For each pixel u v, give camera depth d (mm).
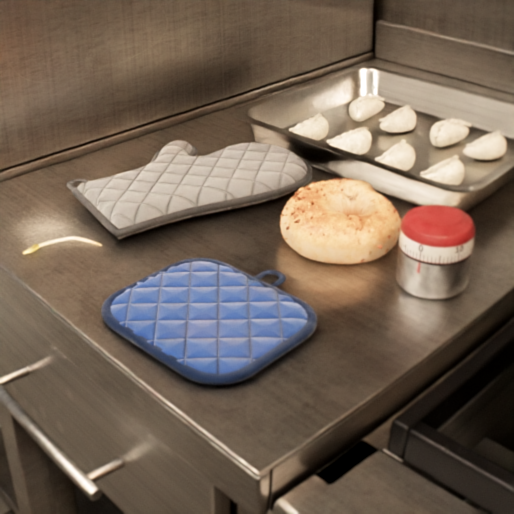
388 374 522
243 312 594
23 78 869
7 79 857
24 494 949
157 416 532
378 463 478
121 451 613
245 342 557
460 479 436
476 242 678
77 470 603
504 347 534
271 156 830
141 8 941
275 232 731
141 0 938
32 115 886
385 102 1029
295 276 657
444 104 961
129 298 624
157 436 540
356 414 495
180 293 626
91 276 680
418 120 965
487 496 419
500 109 898
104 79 933
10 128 873
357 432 504
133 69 955
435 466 452
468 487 431
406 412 482
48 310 644
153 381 540
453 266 589
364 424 506
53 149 913
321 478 472
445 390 498
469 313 578
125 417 589
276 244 710
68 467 608
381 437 501
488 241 677
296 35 1110
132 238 740
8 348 772
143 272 681
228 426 489
